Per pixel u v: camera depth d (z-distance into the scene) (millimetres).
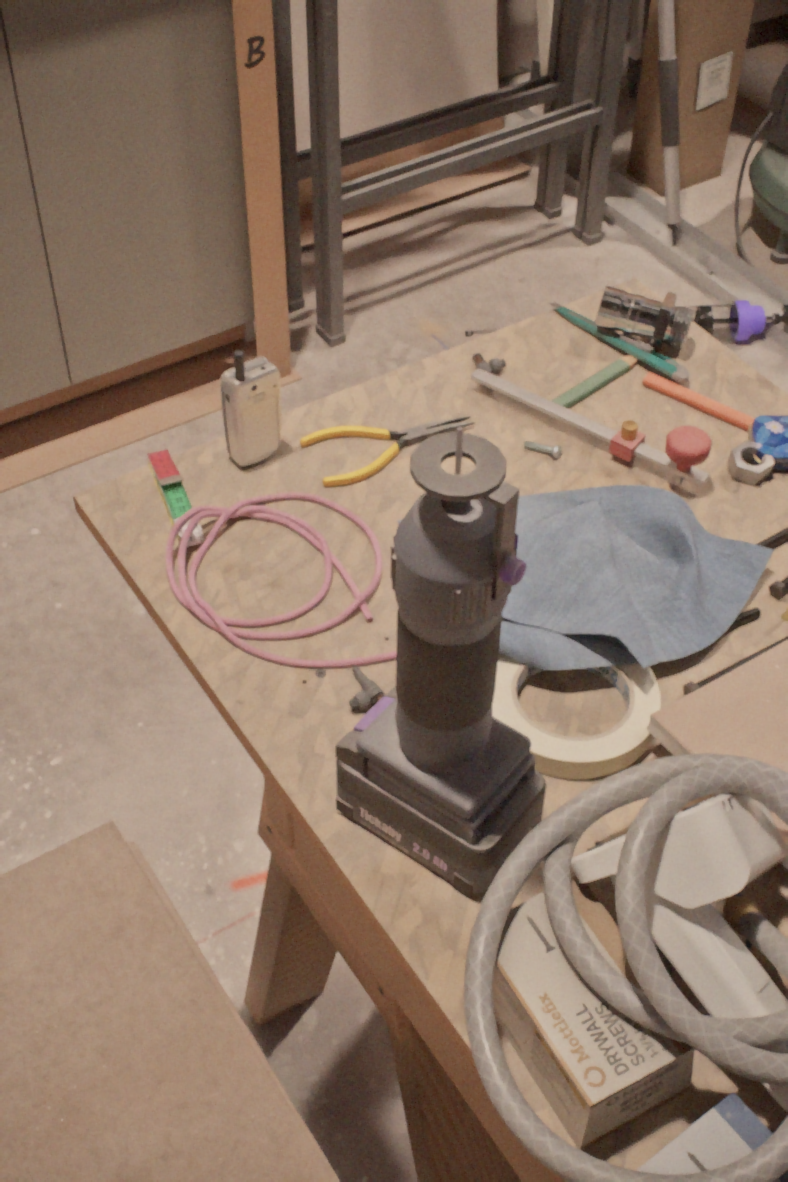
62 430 2446
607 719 979
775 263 2824
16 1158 1077
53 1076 1121
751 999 773
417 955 854
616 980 765
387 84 2850
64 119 2047
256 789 1940
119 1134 1090
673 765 836
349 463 1158
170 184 2210
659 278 2785
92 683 2066
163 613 1043
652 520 1088
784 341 2625
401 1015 1141
